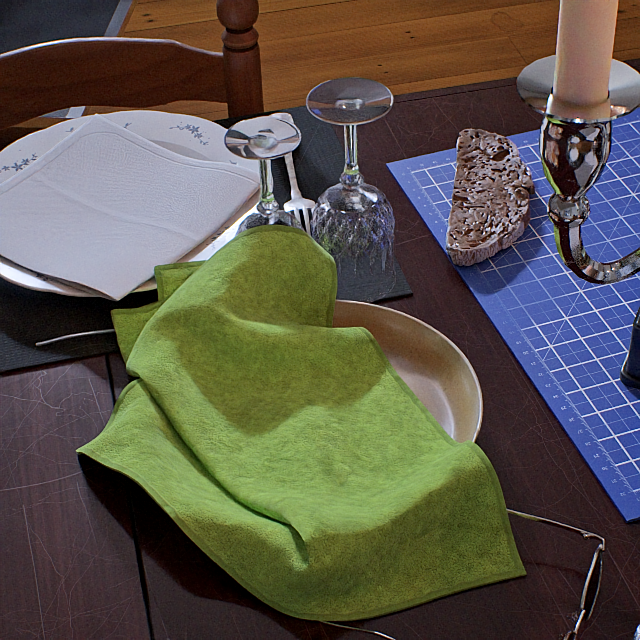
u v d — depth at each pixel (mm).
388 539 864
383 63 2864
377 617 861
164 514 932
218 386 1002
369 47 2917
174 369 996
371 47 2916
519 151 1243
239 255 1034
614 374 1017
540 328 1059
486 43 2911
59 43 1314
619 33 2923
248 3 1269
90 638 857
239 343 1001
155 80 1345
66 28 2475
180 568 896
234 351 1004
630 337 1047
